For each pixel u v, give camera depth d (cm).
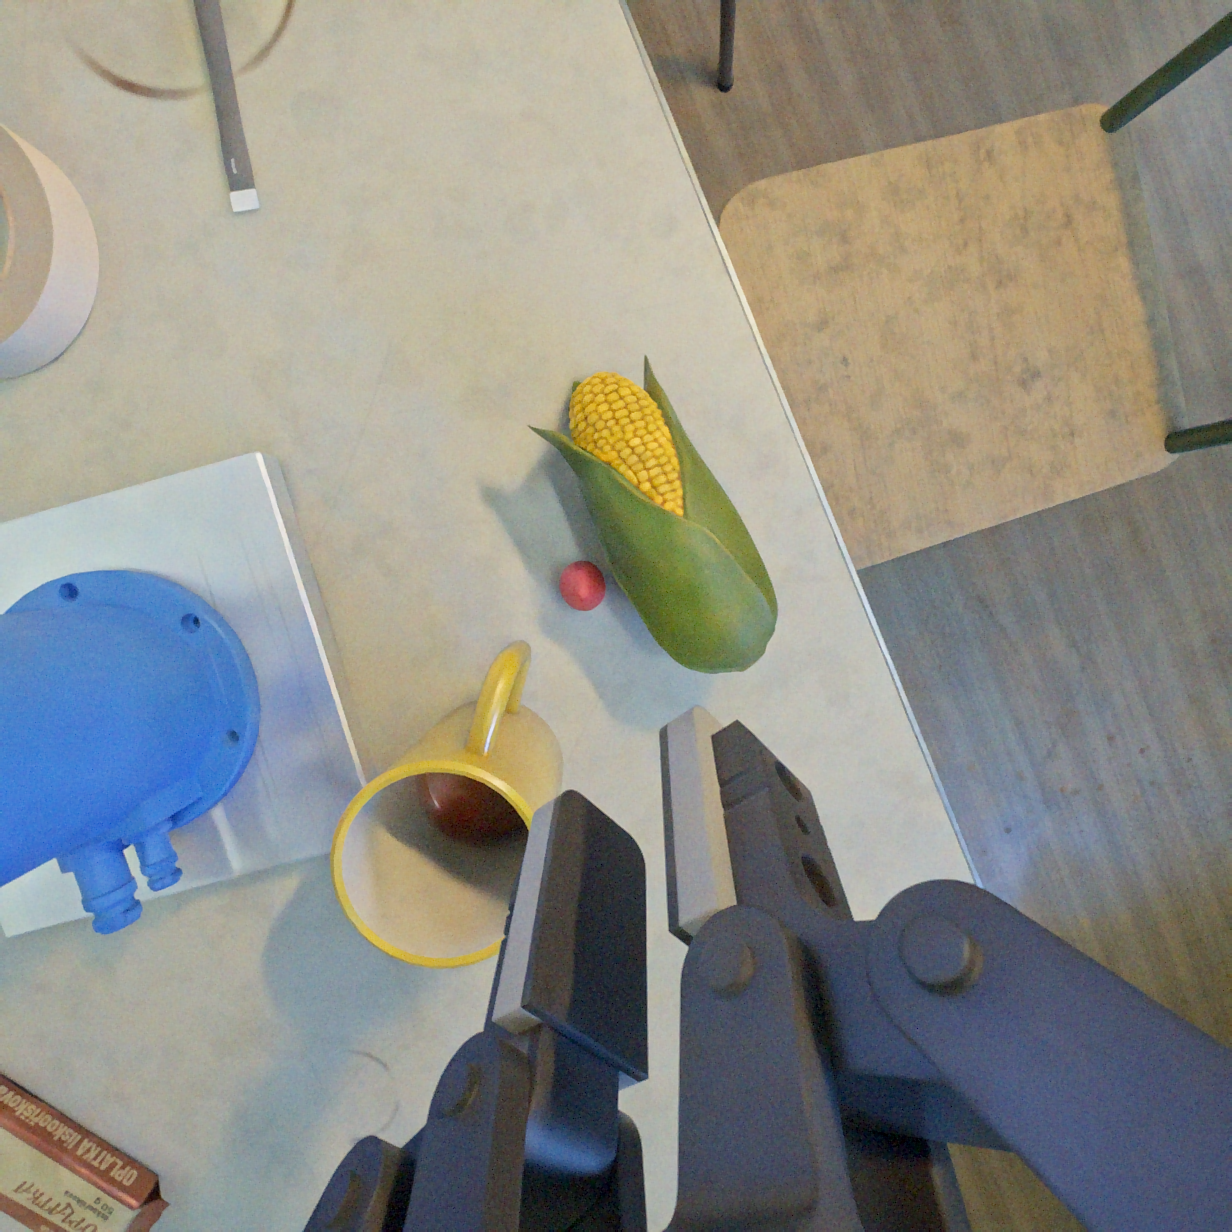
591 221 28.8
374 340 29.2
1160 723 106.5
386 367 29.3
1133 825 108.0
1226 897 109.2
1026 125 55.8
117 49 28.1
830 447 58.2
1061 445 58.2
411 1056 32.2
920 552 103.8
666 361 29.3
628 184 28.6
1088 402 57.9
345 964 31.8
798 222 56.5
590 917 9.0
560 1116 6.9
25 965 31.7
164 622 27.5
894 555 59.1
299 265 28.9
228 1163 32.7
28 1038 32.1
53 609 25.1
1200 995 110.7
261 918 31.6
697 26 96.8
